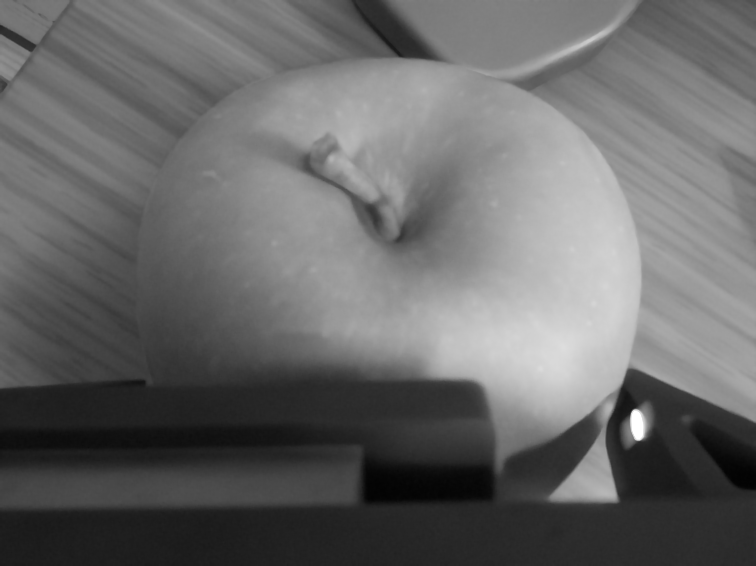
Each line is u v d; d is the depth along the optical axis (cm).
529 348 8.1
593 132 18.5
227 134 9.3
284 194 8.7
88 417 5.8
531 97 10.2
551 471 9.1
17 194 17.2
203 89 17.8
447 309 8.0
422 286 8.2
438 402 5.8
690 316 18.2
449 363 7.9
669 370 18.0
